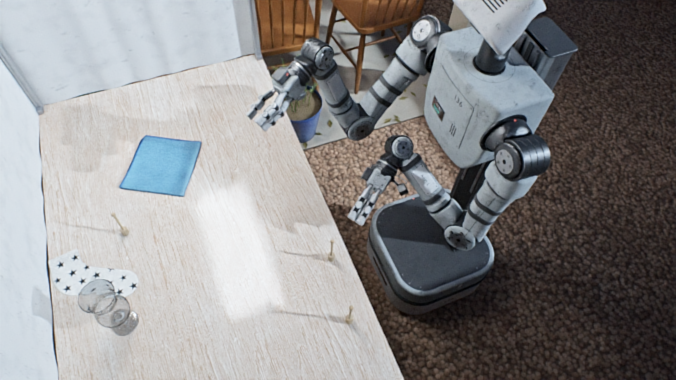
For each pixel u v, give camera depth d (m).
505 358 1.997
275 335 1.240
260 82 1.730
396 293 1.961
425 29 1.326
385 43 3.019
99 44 1.540
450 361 1.984
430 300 1.925
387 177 1.311
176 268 1.331
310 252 1.372
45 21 1.420
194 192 1.468
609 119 2.750
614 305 2.138
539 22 1.218
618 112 2.783
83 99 1.659
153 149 1.542
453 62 1.190
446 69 1.222
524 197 2.438
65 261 1.328
